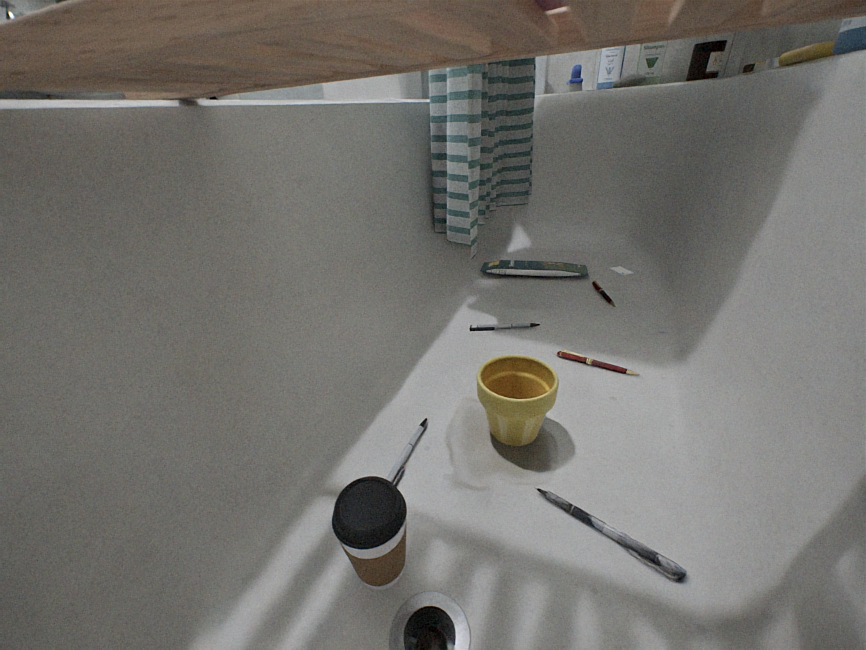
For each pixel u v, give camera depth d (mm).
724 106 776
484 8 127
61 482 274
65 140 272
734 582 336
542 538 403
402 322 763
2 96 1353
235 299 418
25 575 248
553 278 1000
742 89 700
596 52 1256
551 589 360
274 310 471
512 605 350
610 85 1211
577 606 346
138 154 317
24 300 255
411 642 356
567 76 1316
